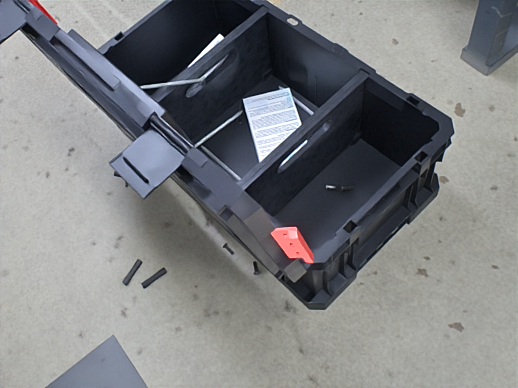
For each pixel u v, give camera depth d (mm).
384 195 907
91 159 1244
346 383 932
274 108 1166
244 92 1231
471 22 1243
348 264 995
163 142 665
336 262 948
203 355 995
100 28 1438
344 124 1063
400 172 893
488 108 1133
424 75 1197
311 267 872
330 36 1293
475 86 1162
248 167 1148
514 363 903
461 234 1019
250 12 1165
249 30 1123
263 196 1009
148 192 636
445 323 950
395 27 1273
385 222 1009
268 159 952
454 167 1084
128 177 653
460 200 1050
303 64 1131
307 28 1071
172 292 1062
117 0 1477
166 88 1066
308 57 1103
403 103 962
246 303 1027
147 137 673
